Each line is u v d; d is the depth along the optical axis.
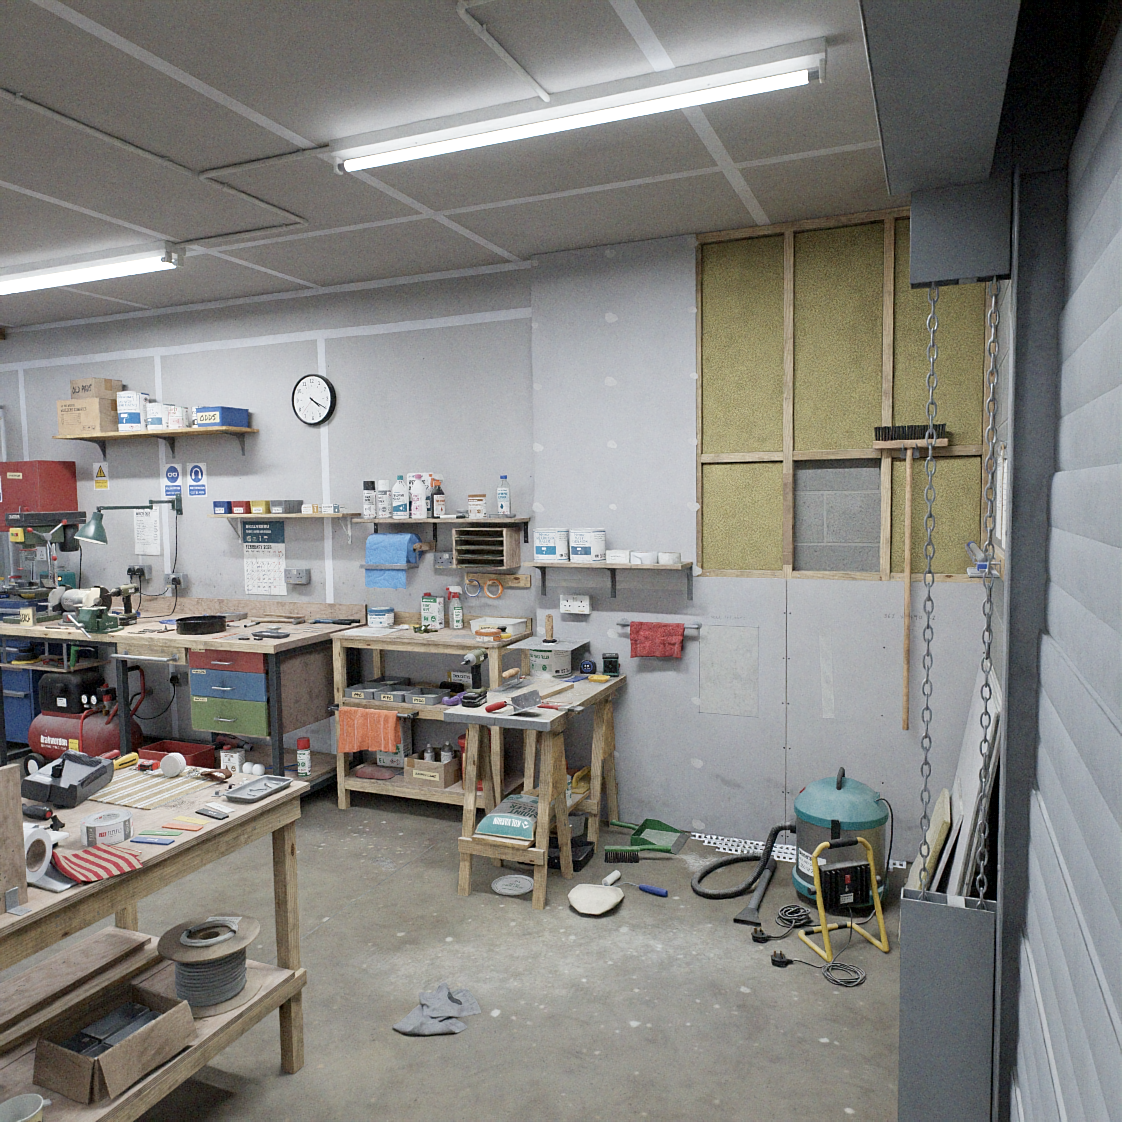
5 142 2.794
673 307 3.937
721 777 4.011
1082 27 1.468
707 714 4.014
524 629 4.380
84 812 2.213
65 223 3.612
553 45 2.243
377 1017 2.681
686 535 3.991
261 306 4.931
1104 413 1.053
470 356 4.442
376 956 3.037
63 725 4.944
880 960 2.963
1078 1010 1.011
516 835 3.427
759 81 2.305
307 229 3.741
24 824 2.002
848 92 2.532
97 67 2.321
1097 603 1.026
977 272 1.551
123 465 5.436
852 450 3.697
